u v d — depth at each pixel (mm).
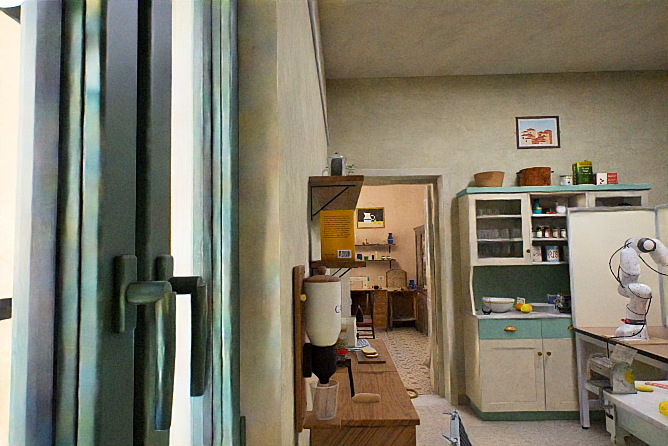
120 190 393
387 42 3532
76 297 359
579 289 3539
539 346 3581
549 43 3606
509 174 4143
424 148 4176
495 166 4151
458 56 3812
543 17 3200
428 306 4720
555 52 3773
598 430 3386
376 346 2685
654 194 4104
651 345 2805
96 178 365
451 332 4041
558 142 4137
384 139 4190
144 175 454
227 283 780
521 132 4161
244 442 817
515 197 3806
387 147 4184
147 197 453
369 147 4187
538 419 3609
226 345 772
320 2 2952
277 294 877
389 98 4216
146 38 464
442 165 4162
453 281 4085
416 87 4218
